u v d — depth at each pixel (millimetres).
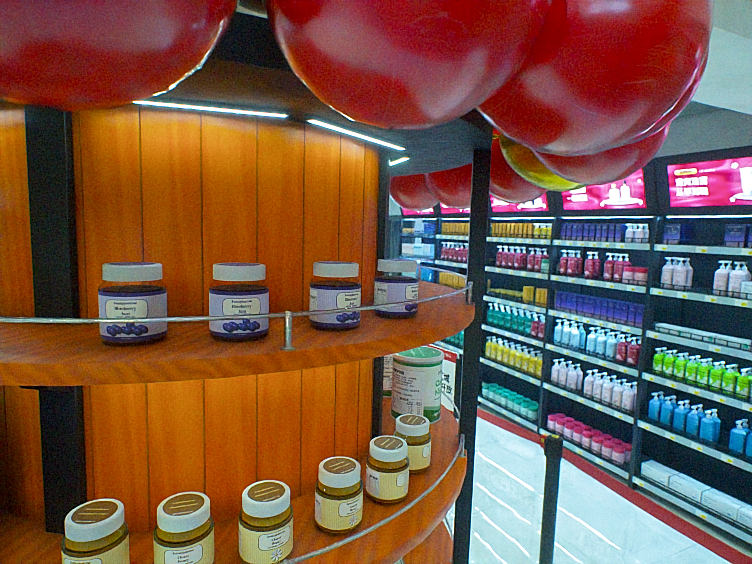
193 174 692
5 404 747
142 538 714
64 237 667
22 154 681
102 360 508
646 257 3759
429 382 1151
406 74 318
